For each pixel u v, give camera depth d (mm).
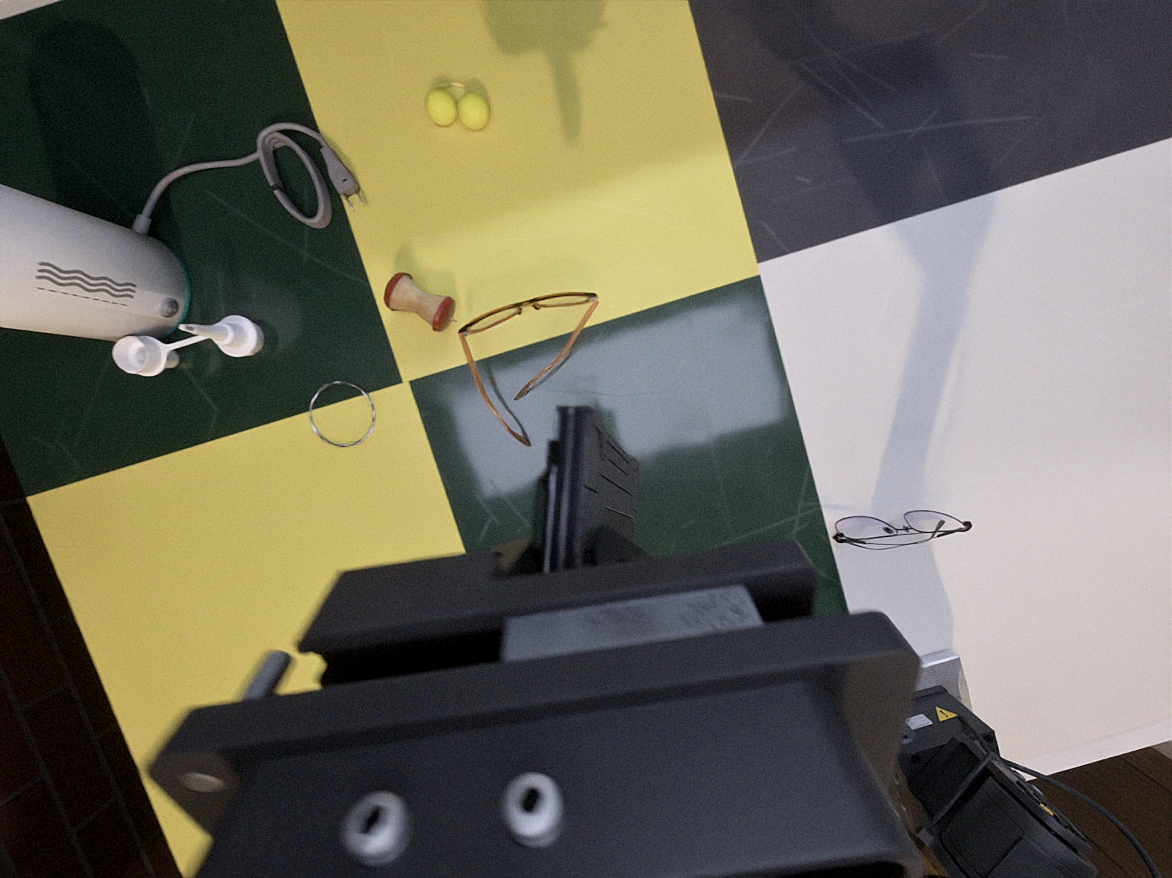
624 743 58
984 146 468
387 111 461
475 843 51
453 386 484
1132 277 480
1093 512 501
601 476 138
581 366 483
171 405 484
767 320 481
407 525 496
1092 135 468
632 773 55
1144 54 462
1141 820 939
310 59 457
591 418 124
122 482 490
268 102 460
